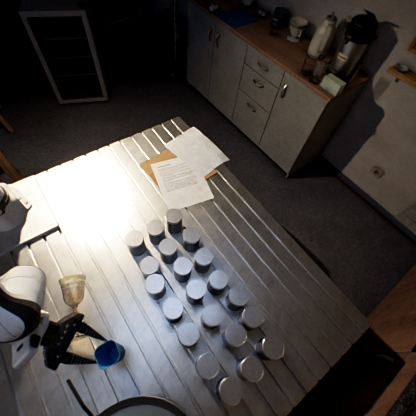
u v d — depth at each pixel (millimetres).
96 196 1184
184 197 1213
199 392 842
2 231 1046
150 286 903
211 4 2253
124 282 1000
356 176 2383
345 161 2399
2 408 786
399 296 1671
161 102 2899
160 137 1399
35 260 1029
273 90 2073
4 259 1011
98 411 809
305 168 2562
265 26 2155
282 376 882
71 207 1146
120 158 1306
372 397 993
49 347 681
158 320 941
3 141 2452
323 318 987
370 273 2054
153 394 831
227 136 2706
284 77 1933
